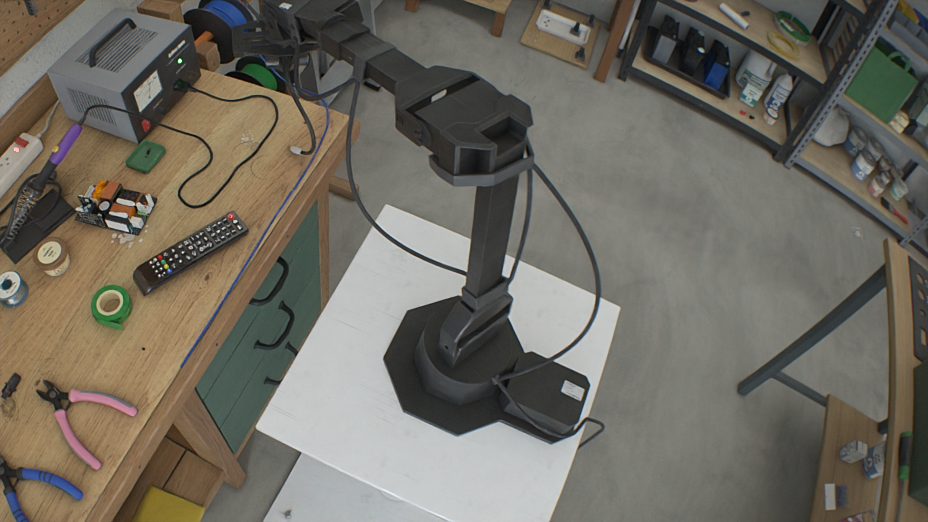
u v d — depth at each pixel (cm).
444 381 80.4
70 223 98.9
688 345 177.7
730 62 232.2
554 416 78.6
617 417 168.1
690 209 203.7
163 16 111.5
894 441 74.9
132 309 90.7
